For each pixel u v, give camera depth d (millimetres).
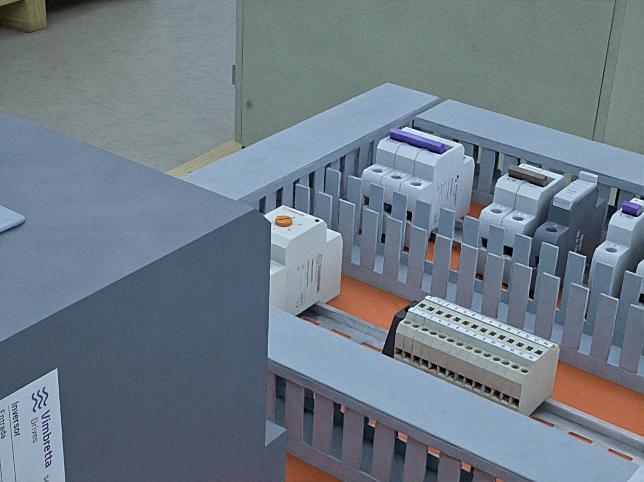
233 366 454
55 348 367
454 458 596
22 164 456
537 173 843
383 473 631
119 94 3345
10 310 362
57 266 387
